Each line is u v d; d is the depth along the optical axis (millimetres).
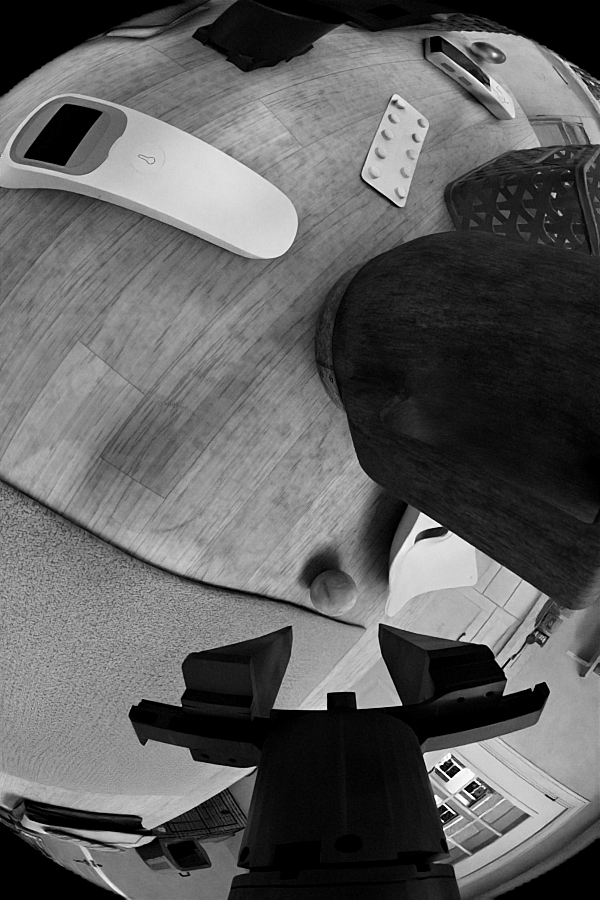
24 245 89
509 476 114
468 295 102
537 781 1001
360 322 137
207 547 196
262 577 228
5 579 127
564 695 1286
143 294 130
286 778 65
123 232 113
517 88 685
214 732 104
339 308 157
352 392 131
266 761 78
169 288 135
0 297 93
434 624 1587
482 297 98
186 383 157
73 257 105
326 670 320
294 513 223
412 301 114
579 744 1009
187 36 59
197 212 103
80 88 56
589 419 75
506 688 1544
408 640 138
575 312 75
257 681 123
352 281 154
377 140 149
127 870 652
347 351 150
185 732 97
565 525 59
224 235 116
